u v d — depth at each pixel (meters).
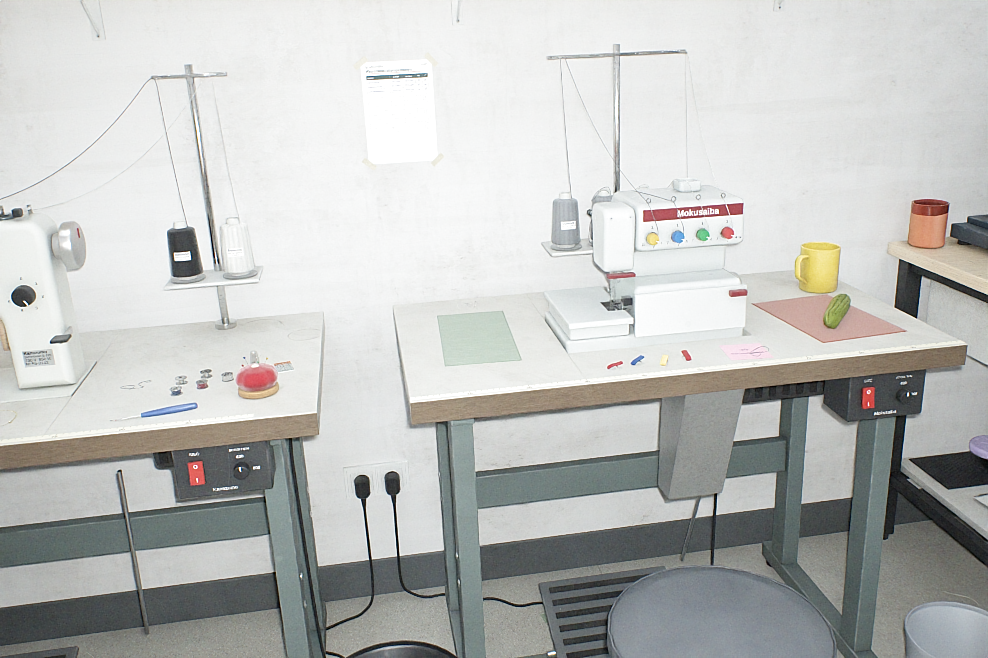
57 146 1.802
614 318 1.653
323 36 1.823
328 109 1.868
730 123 2.023
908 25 2.024
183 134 1.835
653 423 2.225
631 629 1.362
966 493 2.159
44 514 2.031
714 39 1.959
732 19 1.953
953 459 2.316
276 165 1.884
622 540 2.308
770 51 1.988
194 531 1.927
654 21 1.926
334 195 1.924
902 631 2.025
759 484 2.333
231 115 1.839
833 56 2.016
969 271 1.901
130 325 1.935
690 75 1.975
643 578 1.500
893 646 1.978
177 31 1.775
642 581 1.488
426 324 1.839
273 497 1.559
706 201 1.656
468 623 1.706
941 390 2.340
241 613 2.187
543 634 2.066
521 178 1.981
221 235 1.753
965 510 2.087
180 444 1.416
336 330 2.015
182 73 1.799
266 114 1.850
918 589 2.168
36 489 2.010
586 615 1.963
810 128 2.059
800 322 1.754
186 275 1.749
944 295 2.073
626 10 1.909
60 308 1.554
